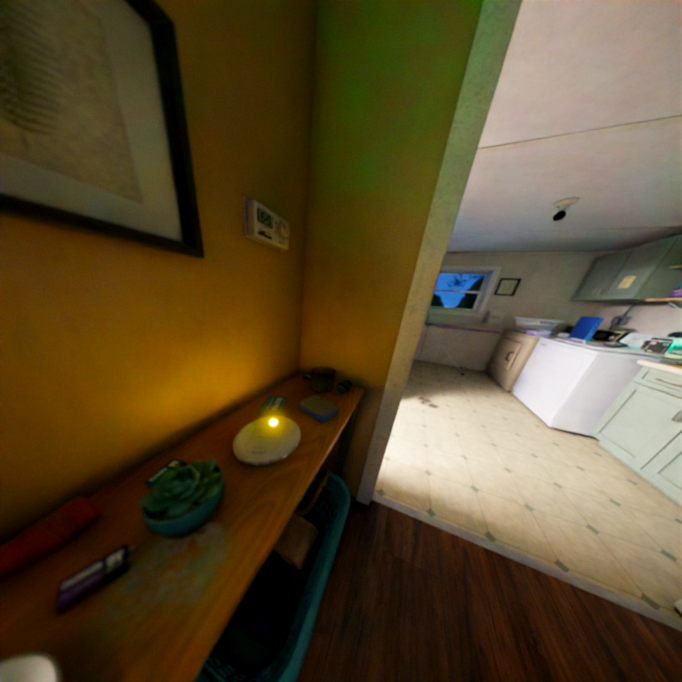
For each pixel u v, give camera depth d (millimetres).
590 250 2137
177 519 212
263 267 473
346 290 604
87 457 269
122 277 256
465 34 365
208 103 293
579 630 568
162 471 305
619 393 1341
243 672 458
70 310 224
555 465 1190
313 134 506
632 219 1429
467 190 1234
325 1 420
